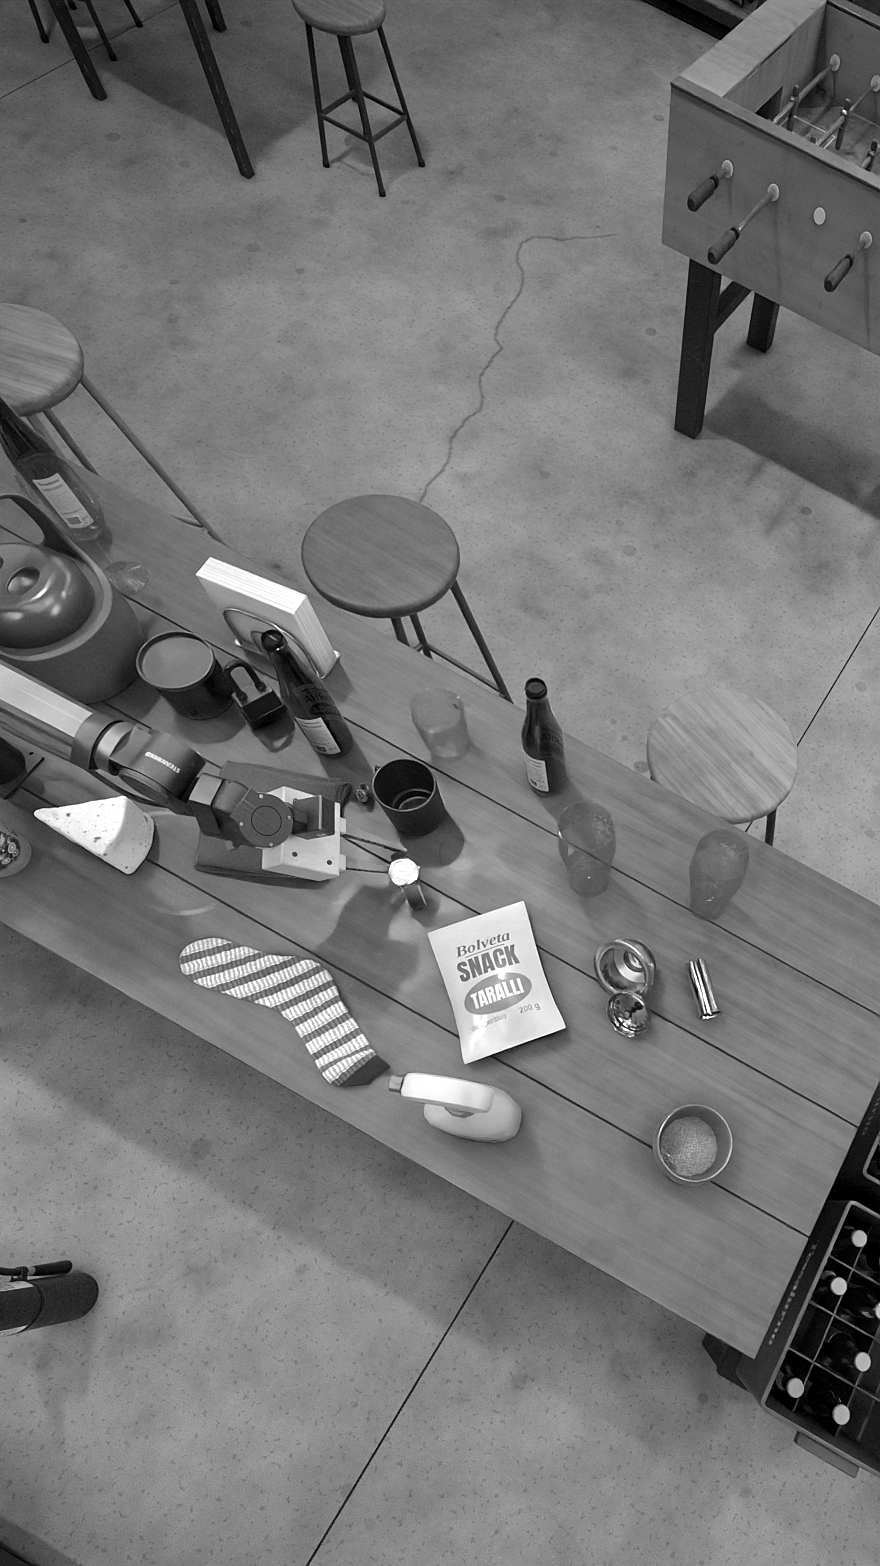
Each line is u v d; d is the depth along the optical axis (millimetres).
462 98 3231
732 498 2710
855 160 2235
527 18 3485
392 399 2641
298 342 2665
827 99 2307
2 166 2741
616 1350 1794
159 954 976
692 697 1527
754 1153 998
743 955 1085
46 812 946
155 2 3156
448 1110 766
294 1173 1821
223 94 2681
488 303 2857
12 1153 1753
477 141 3153
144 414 2475
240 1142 1826
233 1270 1739
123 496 1189
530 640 2400
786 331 3038
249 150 2946
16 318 1599
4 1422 1594
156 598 1140
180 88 3006
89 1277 1687
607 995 1039
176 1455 1616
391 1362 1724
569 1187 954
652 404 2805
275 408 2557
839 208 1965
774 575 2623
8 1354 1632
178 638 1044
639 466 2698
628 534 2592
